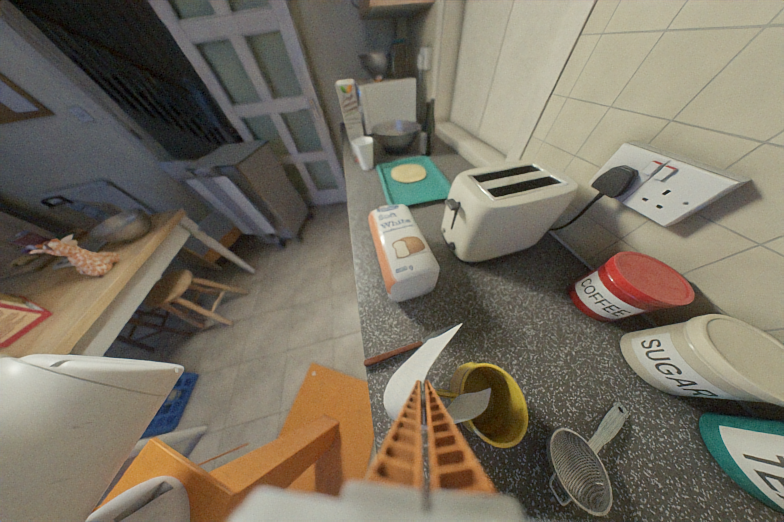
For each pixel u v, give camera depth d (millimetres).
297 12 1085
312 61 1279
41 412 153
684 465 212
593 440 223
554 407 262
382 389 293
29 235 740
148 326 1028
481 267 438
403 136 808
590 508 184
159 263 869
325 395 953
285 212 1560
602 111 327
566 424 248
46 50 937
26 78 967
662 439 229
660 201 264
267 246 1759
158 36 2107
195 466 289
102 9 1855
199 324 1225
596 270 326
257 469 417
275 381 1015
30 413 149
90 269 664
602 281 304
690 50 222
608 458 223
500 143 719
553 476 198
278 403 946
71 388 168
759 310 217
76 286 667
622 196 307
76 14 1828
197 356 1122
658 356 249
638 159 277
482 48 677
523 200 310
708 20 205
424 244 347
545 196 313
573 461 223
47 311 585
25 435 143
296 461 542
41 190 1375
